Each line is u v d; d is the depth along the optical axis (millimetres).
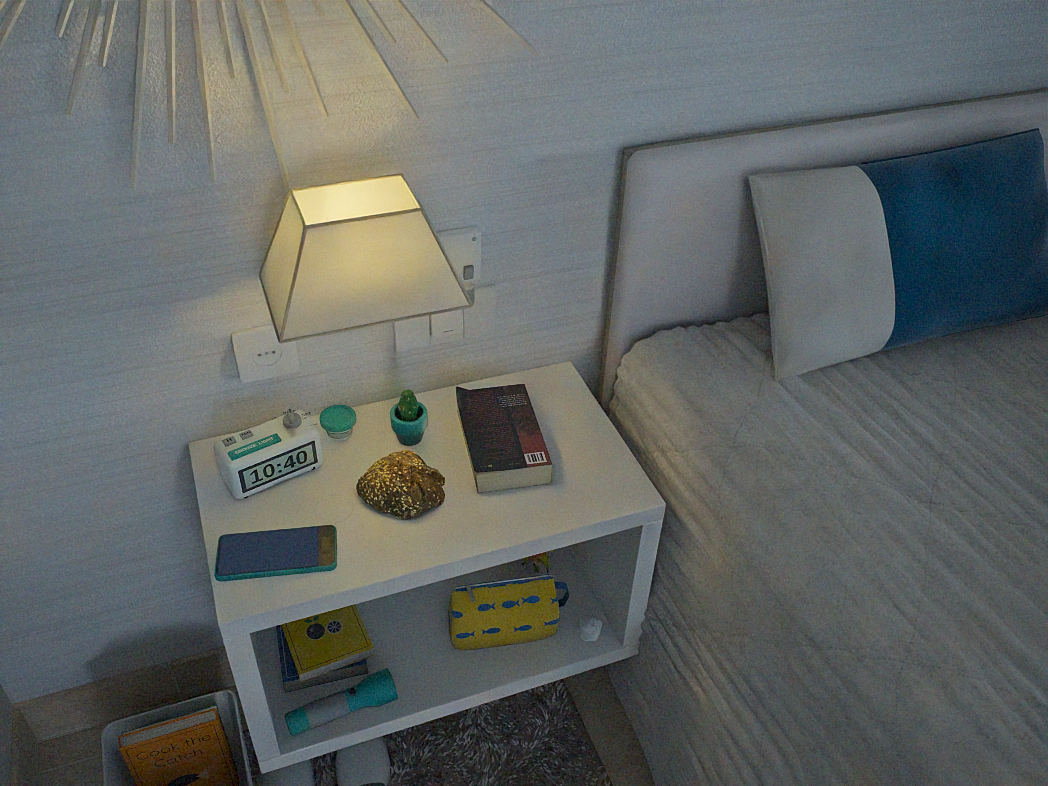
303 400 1401
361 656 1435
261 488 1286
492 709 1707
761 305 1524
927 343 1448
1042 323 1492
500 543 1241
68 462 1319
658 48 1253
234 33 1051
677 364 1393
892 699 993
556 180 1323
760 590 1173
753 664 1196
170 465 1386
